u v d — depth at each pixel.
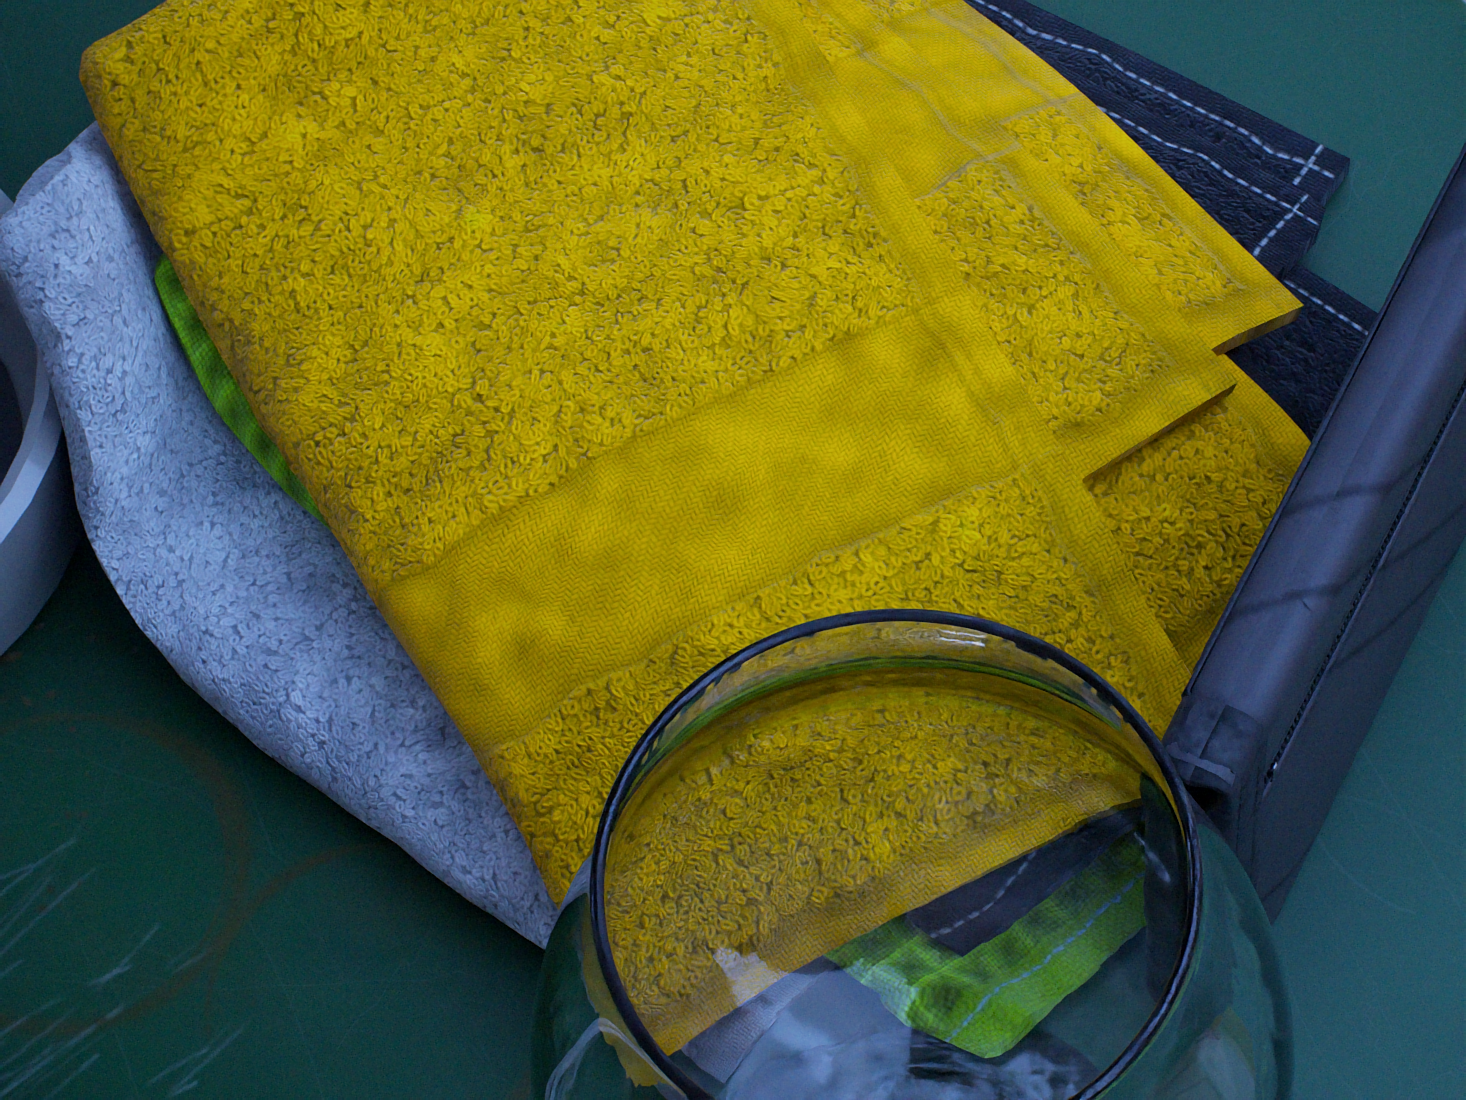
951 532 0.636
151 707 0.680
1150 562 0.650
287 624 0.664
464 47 0.673
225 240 0.661
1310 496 0.584
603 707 0.629
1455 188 0.608
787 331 0.647
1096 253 0.666
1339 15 0.736
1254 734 0.568
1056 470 0.642
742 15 0.681
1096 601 0.641
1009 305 0.657
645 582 0.630
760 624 0.629
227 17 0.671
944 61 0.695
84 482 0.660
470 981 0.654
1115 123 0.712
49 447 0.664
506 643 0.633
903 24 0.701
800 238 0.655
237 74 0.668
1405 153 0.722
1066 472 0.642
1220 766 0.565
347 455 0.647
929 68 0.685
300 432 0.652
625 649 0.628
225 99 0.667
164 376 0.671
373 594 0.646
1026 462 0.642
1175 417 0.653
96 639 0.686
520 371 0.646
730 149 0.663
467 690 0.635
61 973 0.657
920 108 0.678
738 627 0.629
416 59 0.672
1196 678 0.576
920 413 0.642
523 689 0.632
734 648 0.628
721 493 0.635
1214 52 0.734
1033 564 0.638
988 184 0.669
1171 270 0.673
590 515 0.634
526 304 0.651
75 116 0.737
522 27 0.676
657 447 0.638
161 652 0.669
